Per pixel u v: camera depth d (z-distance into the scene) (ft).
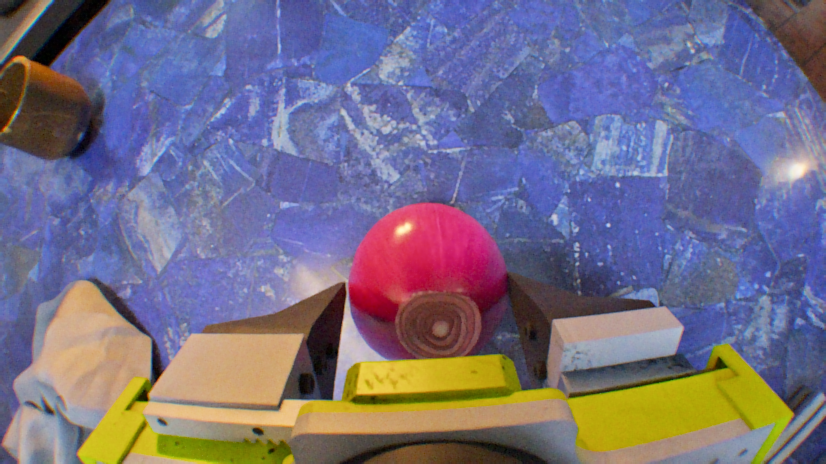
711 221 0.748
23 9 0.993
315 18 0.903
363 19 0.887
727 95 0.769
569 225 0.784
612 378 0.316
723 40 0.782
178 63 0.943
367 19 0.885
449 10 0.864
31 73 0.697
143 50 0.969
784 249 0.717
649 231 0.763
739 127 0.758
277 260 0.846
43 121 0.758
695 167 0.764
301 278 0.835
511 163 0.811
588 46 0.819
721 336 0.719
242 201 0.871
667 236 0.757
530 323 0.415
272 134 0.879
